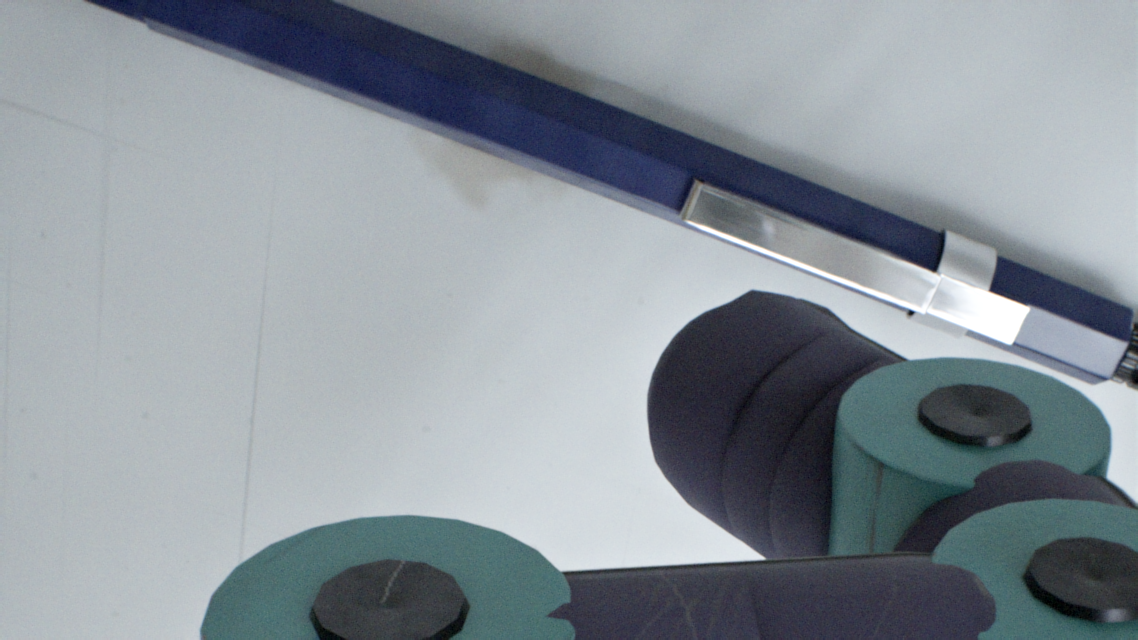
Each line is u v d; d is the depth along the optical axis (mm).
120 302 179
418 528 79
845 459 106
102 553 193
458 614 73
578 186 167
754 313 117
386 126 169
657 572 78
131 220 175
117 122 171
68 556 193
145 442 186
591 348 179
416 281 177
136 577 194
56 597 196
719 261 174
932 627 75
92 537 192
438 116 162
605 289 176
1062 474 101
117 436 186
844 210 165
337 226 174
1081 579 77
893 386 109
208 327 180
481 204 173
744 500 114
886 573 77
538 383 181
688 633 74
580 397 181
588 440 184
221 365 182
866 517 105
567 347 179
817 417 110
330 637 72
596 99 163
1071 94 164
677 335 121
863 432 105
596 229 173
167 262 177
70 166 173
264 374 182
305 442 185
